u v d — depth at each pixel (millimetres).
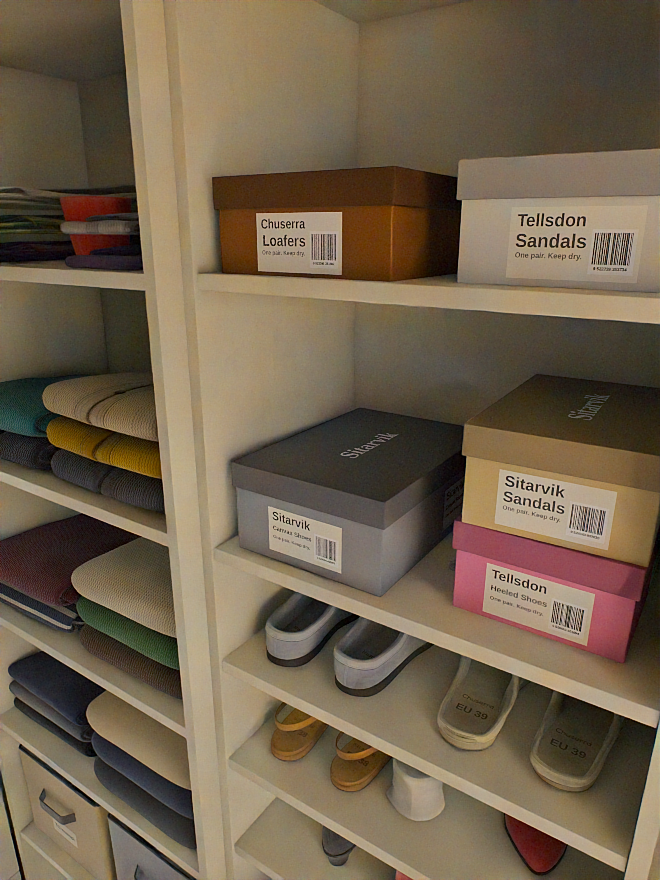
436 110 859
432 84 853
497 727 742
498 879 767
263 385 857
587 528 592
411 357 983
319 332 945
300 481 734
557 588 625
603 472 567
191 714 890
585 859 792
